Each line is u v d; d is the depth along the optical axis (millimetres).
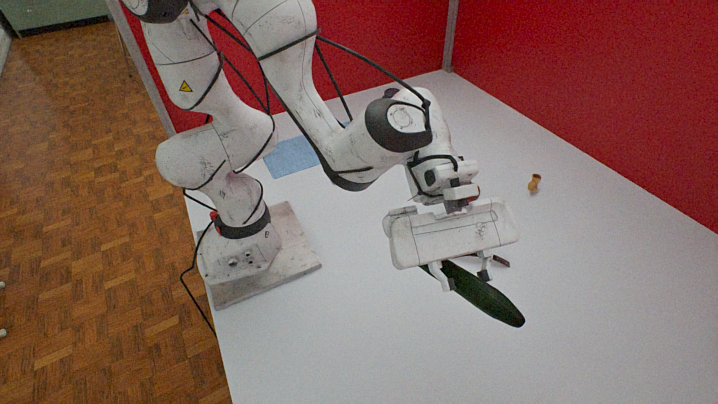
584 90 1249
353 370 803
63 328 1822
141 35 1208
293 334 867
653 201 1139
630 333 841
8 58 4360
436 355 820
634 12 1040
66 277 2044
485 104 1592
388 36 1613
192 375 1636
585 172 1248
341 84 1650
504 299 512
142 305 1900
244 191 856
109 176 2679
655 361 795
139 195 2517
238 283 953
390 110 527
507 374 786
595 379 773
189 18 621
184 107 709
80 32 4929
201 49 664
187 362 1679
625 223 1079
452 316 886
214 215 944
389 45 1642
